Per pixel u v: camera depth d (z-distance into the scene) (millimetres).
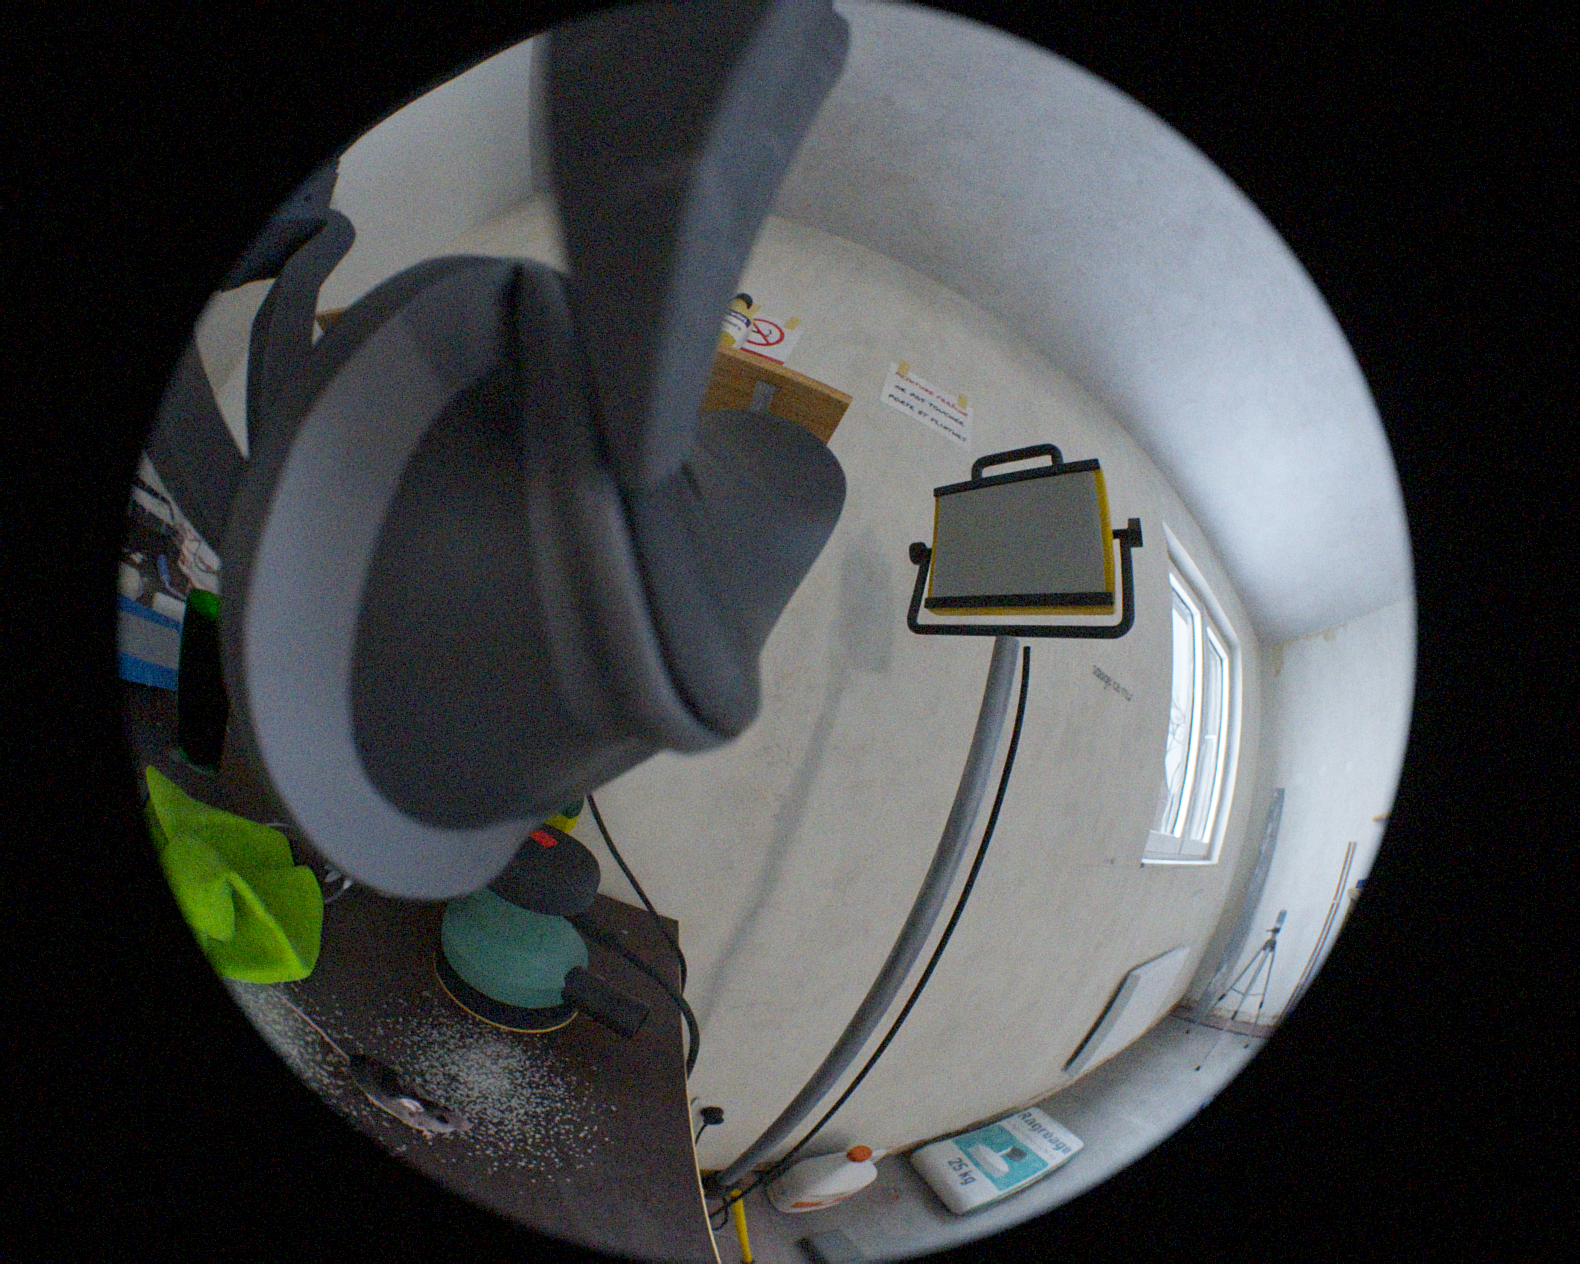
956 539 384
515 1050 112
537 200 658
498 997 136
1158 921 595
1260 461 552
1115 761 620
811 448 87
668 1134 87
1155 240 279
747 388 427
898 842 494
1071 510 285
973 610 361
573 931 229
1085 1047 426
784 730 494
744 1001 401
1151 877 606
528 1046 122
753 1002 402
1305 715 687
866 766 507
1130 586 233
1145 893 593
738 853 451
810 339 651
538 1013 151
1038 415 781
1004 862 521
